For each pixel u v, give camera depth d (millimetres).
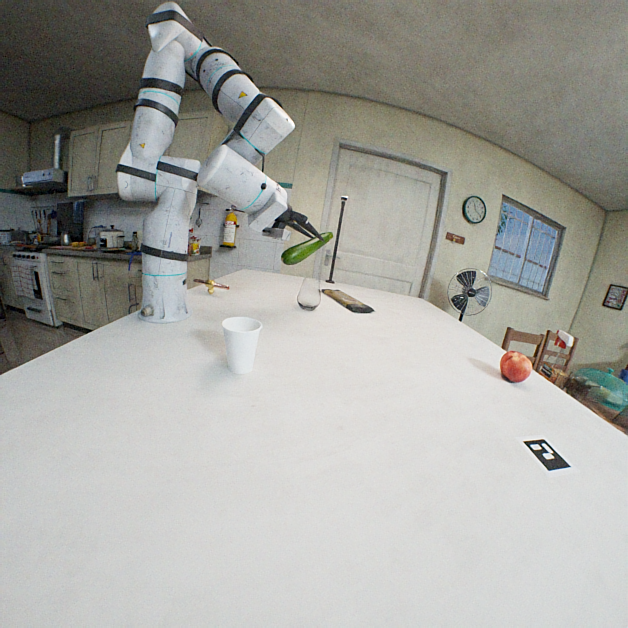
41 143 1515
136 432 208
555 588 85
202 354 413
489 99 1048
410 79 1132
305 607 93
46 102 1187
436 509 174
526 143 1322
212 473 192
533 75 718
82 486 128
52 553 76
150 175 385
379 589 106
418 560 126
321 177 1777
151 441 205
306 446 254
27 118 1333
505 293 2037
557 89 722
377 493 197
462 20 594
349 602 98
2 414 146
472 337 810
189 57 341
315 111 1572
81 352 309
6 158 1316
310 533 150
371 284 2152
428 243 2000
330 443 264
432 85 1125
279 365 429
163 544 113
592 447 232
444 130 1560
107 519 113
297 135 1658
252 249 1990
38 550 74
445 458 244
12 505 87
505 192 1699
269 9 717
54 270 1477
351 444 265
